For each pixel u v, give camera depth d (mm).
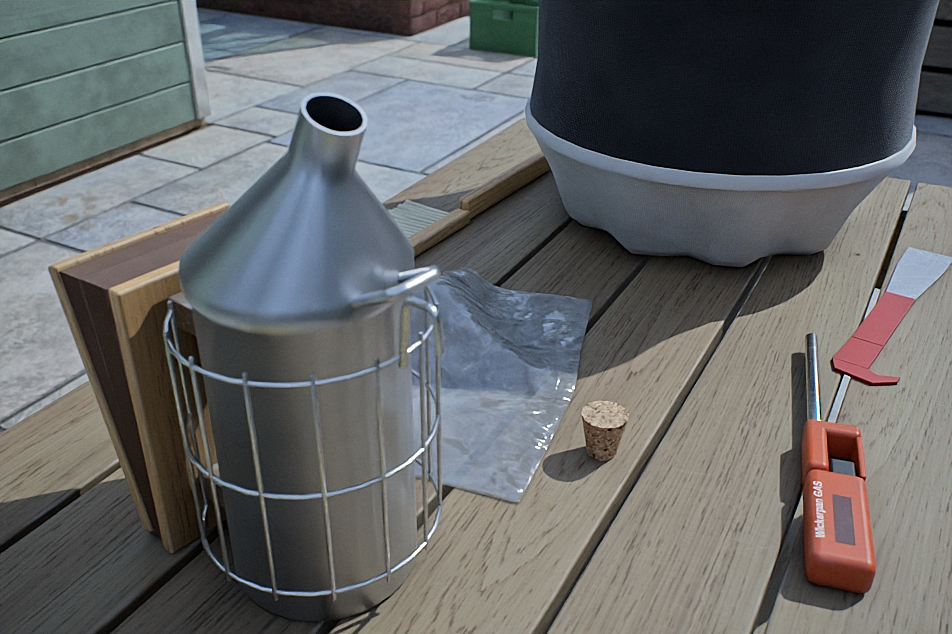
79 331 473
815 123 719
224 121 3068
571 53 776
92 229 2297
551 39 797
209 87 3423
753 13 674
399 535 470
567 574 499
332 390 400
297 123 365
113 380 470
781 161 726
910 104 776
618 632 464
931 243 872
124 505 545
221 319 382
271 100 3282
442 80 3529
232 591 486
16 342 1823
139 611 474
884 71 721
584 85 772
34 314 1921
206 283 384
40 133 2491
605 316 746
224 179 2605
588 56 758
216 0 4605
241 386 400
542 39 820
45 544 516
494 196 941
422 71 3643
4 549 521
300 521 433
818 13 671
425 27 4237
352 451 421
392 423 434
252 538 449
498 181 944
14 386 1687
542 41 820
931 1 719
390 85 3461
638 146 750
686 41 699
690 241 816
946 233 892
